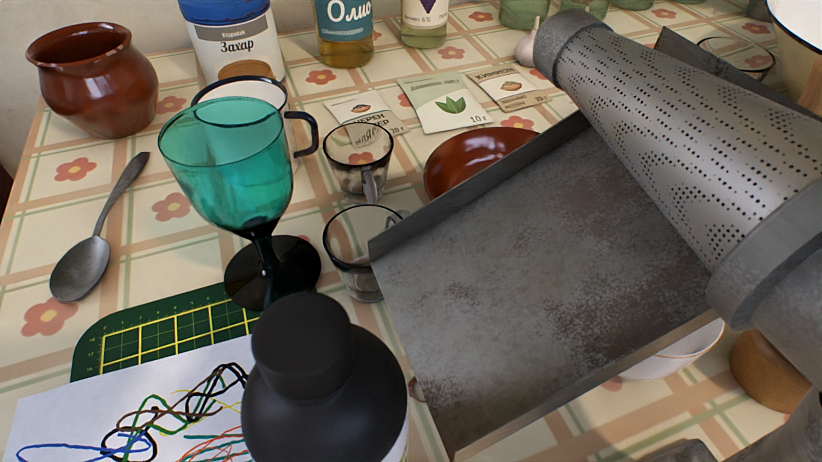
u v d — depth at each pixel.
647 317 0.216
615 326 0.220
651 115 0.185
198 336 0.353
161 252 0.413
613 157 0.266
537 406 0.198
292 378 0.111
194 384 0.327
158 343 0.349
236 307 0.371
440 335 0.252
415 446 0.302
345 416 0.128
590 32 0.228
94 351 0.344
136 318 0.363
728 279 0.149
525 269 0.253
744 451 0.202
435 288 0.269
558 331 0.229
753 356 0.311
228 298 0.376
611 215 0.249
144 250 0.414
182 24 0.682
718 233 0.158
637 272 0.228
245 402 0.138
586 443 0.304
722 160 0.158
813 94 0.305
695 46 0.235
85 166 0.493
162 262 0.405
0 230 0.430
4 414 0.315
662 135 0.179
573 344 0.223
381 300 0.379
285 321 0.121
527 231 0.265
